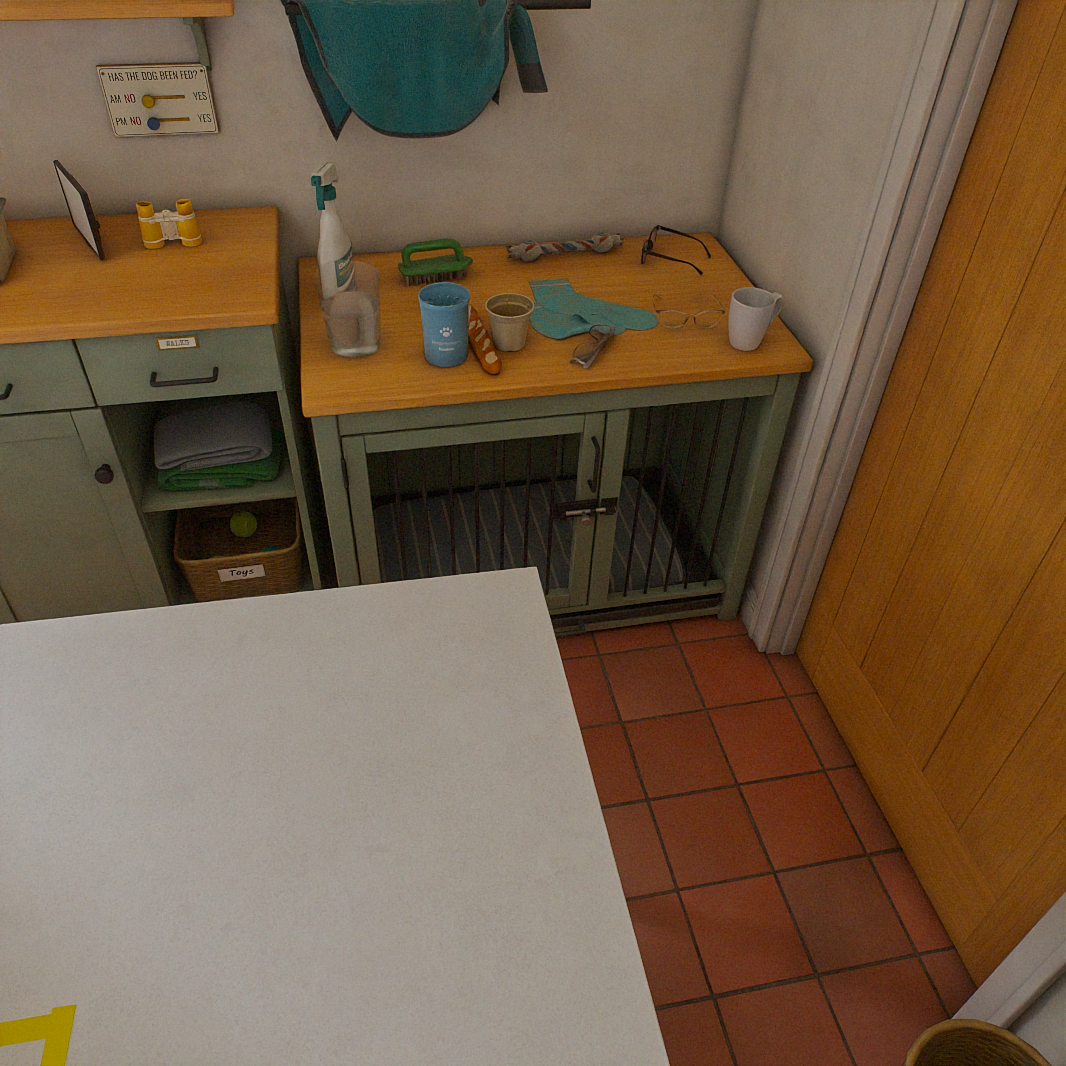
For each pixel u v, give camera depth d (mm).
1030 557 1370
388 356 1739
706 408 2242
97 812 982
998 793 1507
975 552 1495
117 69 1720
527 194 2052
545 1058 815
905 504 1676
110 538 1911
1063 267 1244
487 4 1696
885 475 1730
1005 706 1467
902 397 1647
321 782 1017
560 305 1895
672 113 1995
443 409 1699
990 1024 1326
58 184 1846
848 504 1878
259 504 2364
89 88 1743
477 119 1922
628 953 885
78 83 1734
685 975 1640
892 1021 1591
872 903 1749
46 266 1719
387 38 1688
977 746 1550
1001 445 1406
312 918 903
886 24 1458
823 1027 1581
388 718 1083
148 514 1950
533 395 1692
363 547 1887
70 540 1894
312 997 848
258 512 2378
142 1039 818
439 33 1692
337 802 999
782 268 1900
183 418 1964
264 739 1057
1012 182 1318
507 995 854
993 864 1541
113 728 1062
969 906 1623
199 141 1844
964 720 1578
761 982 1634
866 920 1724
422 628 1190
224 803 994
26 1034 818
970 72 1329
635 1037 830
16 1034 818
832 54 1622
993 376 1407
